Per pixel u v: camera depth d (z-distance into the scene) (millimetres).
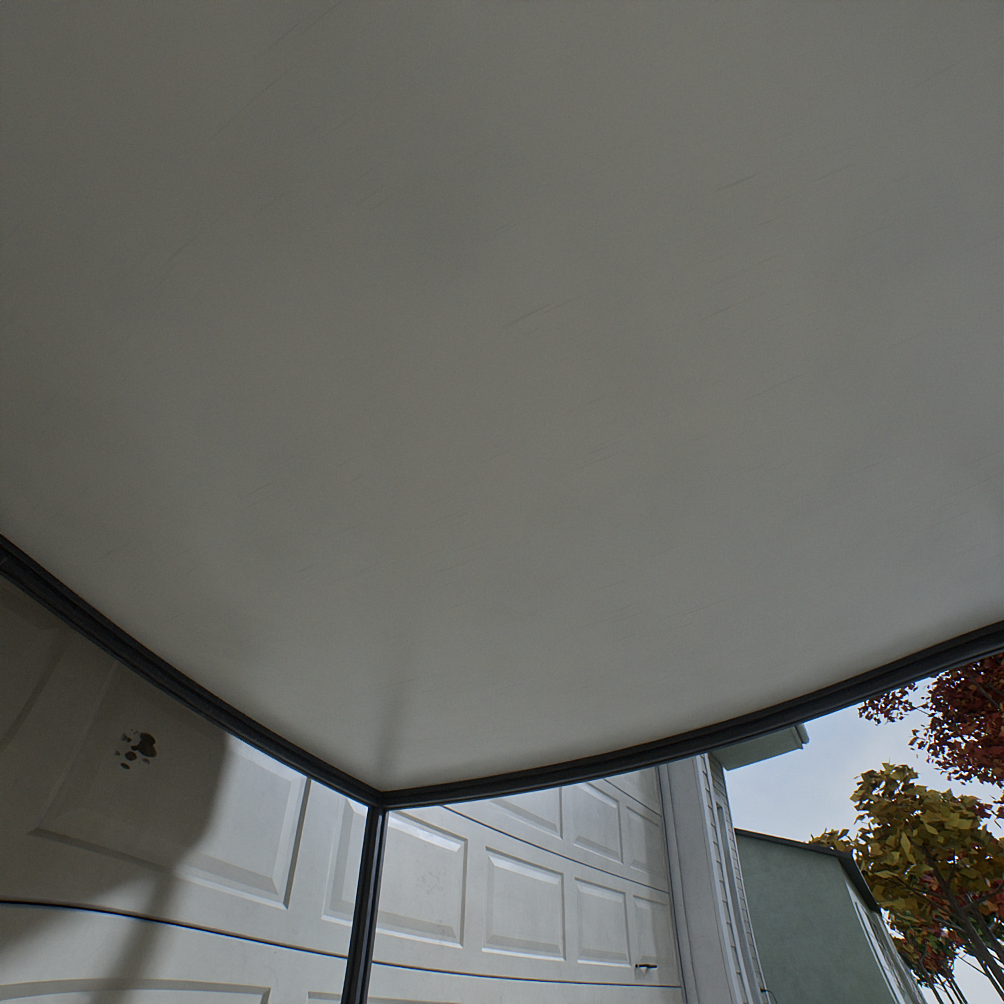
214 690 785
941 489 488
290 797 1072
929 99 280
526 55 284
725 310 387
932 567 566
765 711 766
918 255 343
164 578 609
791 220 339
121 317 396
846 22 259
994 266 342
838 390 423
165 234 354
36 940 613
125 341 410
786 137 303
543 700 745
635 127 309
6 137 305
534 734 817
